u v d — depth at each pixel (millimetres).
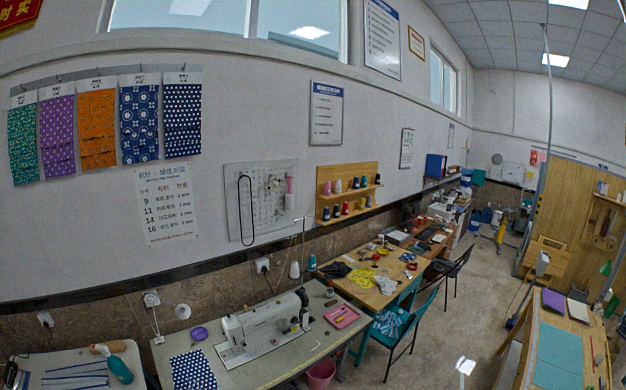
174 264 1102
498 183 4231
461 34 2707
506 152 3958
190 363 826
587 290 1203
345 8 1507
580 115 2133
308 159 1528
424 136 2637
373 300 1346
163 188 988
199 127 1004
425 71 2364
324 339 1070
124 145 793
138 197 913
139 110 795
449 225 2584
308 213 1650
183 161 1025
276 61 1189
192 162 1057
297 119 1392
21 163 437
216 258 1242
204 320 1270
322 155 1599
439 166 2657
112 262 864
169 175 994
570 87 2160
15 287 426
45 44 371
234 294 1381
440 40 2573
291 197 1412
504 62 3100
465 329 1730
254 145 1256
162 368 751
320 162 1603
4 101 293
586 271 1329
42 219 573
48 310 573
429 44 2343
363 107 1756
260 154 1295
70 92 545
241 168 1224
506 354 1098
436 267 2189
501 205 4232
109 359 506
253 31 1127
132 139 811
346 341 1064
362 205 1916
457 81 3511
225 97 1074
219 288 1299
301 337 1083
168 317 1101
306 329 1136
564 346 515
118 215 859
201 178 1108
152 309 1028
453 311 2025
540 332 718
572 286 1479
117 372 507
